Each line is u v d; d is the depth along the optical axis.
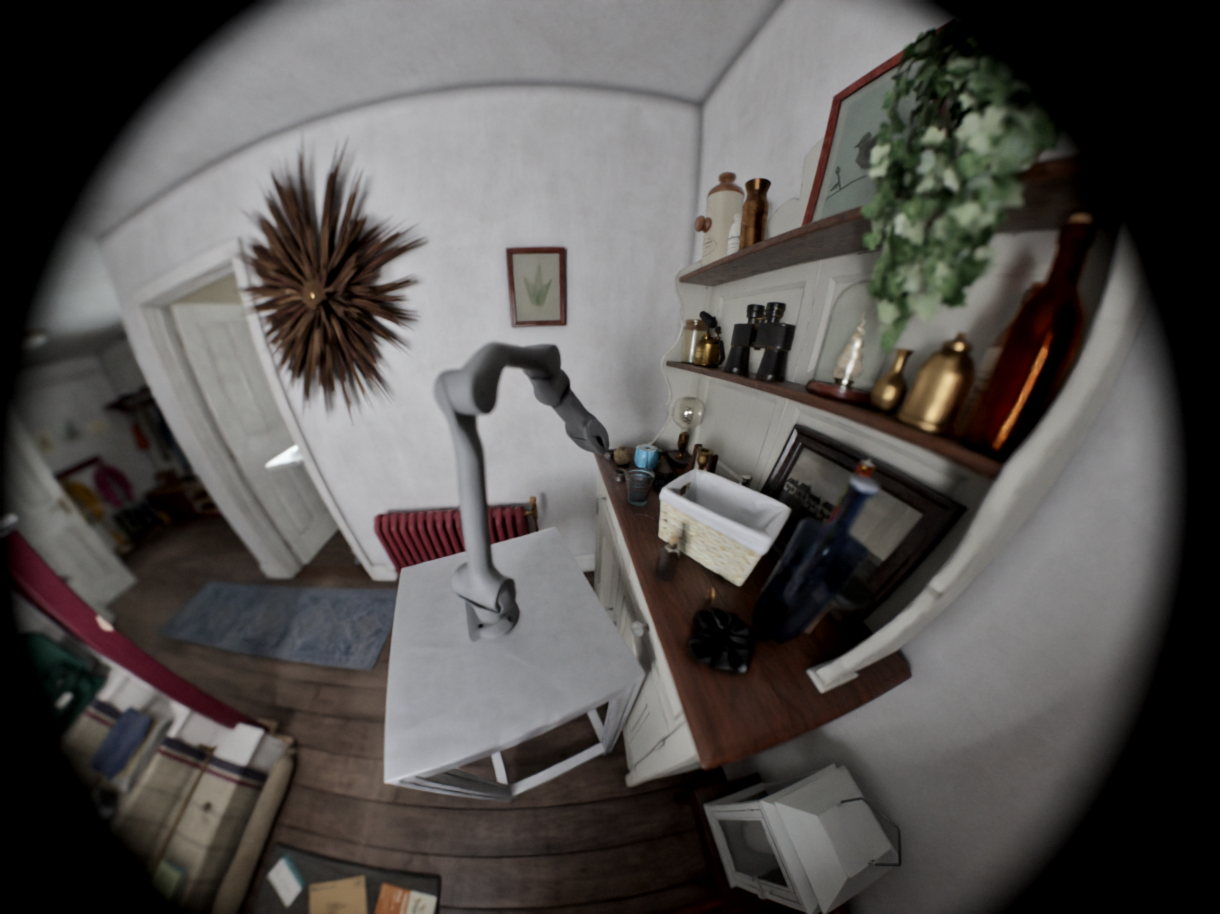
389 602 1.484
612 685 0.404
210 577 1.414
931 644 0.278
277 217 0.528
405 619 0.495
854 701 0.276
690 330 0.772
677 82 0.504
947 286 0.142
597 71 0.483
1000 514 0.137
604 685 0.404
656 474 0.852
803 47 0.229
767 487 0.587
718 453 0.871
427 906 0.412
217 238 0.541
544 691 0.394
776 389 0.425
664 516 0.568
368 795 0.663
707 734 0.273
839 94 0.215
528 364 0.446
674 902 0.462
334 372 0.958
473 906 0.439
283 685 0.937
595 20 0.314
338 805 0.604
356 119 0.483
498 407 1.162
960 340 0.172
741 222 0.451
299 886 0.343
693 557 0.538
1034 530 0.163
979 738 0.177
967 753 0.185
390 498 1.332
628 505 0.733
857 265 0.325
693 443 1.025
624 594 0.739
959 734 0.205
